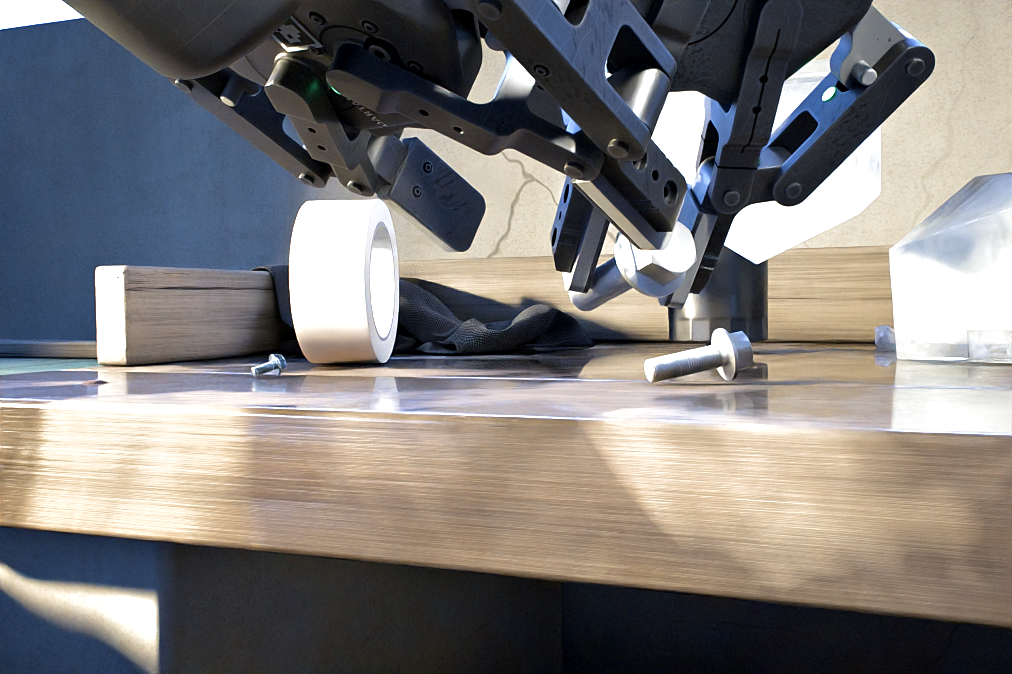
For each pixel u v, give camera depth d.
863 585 0.314
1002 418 0.337
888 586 0.311
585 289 0.322
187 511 0.413
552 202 1.107
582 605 1.112
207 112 1.278
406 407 0.392
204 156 1.282
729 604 1.050
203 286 0.747
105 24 0.207
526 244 1.120
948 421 0.330
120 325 0.677
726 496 0.329
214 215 1.280
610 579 0.345
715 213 0.310
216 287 0.761
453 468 0.366
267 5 0.198
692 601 1.065
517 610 0.918
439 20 0.213
